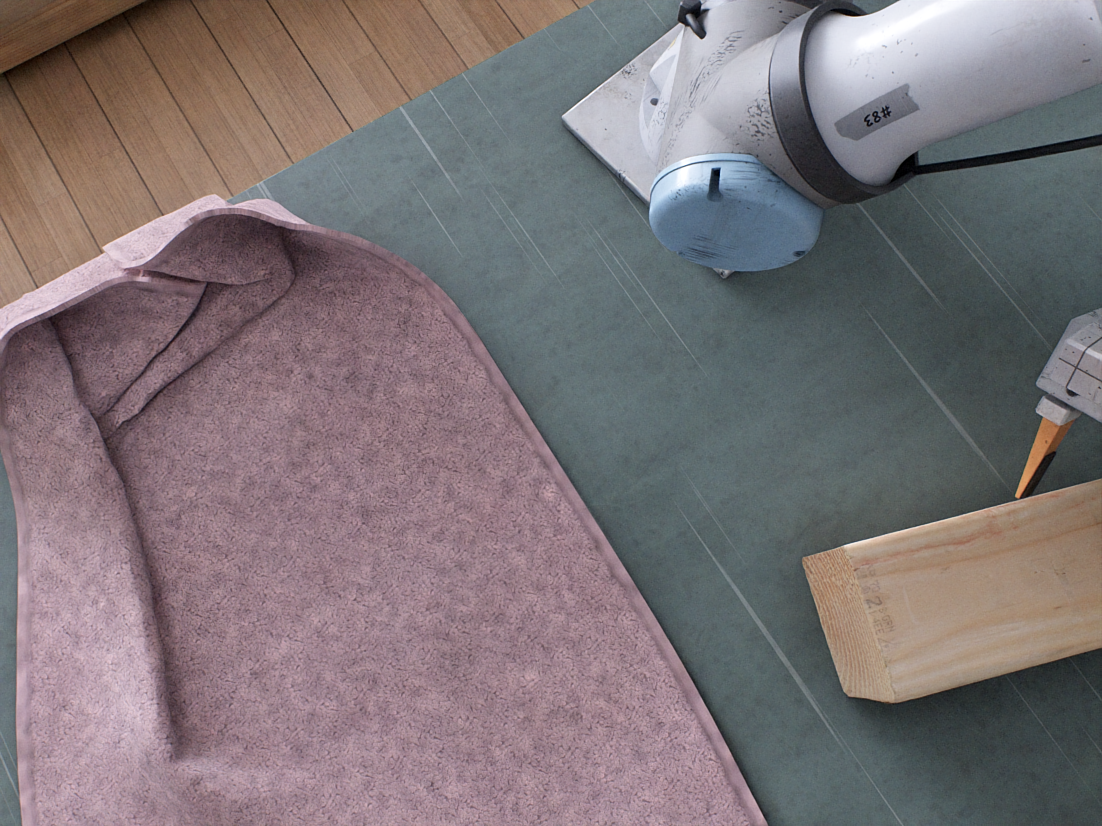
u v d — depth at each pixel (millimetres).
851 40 398
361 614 572
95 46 1766
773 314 632
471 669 565
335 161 669
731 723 558
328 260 641
